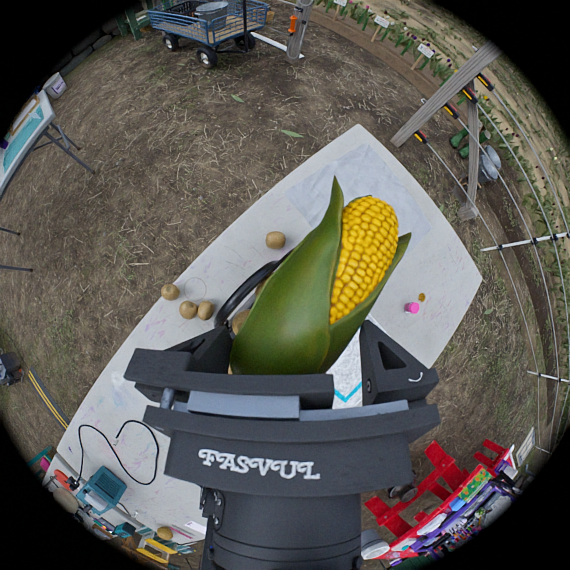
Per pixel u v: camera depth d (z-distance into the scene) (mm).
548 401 1912
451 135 1617
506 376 1602
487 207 1545
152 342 547
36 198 1090
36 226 1091
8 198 1000
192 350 112
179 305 562
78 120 1154
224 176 1322
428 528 608
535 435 1904
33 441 919
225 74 1344
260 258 593
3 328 970
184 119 1297
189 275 568
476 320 1541
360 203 116
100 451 489
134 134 1240
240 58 1369
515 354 1650
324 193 621
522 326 1656
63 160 1140
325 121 1427
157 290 1248
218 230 1307
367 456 54
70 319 1141
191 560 1071
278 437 60
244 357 122
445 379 1481
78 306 1158
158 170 1267
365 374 116
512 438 1705
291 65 1424
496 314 1593
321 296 106
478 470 711
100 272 1194
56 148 1120
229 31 995
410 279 647
